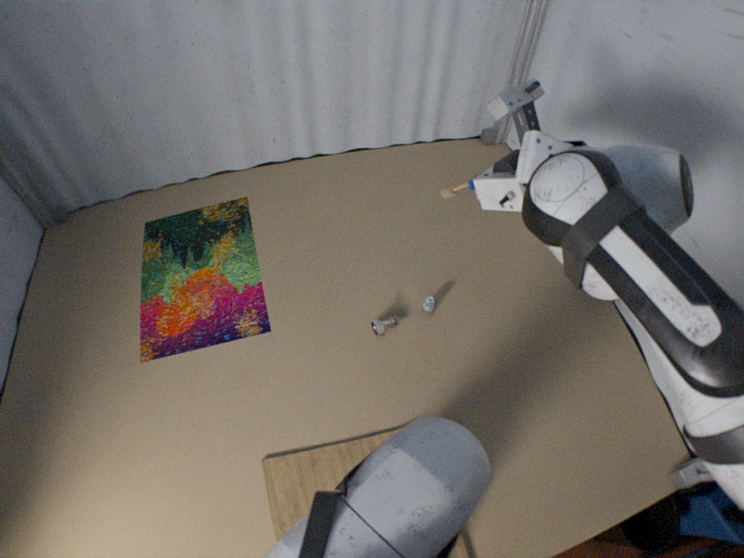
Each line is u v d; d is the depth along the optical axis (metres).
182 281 0.863
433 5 0.806
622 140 0.727
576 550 1.175
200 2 0.666
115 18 0.631
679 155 0.309
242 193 1.026
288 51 0.835
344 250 0.923
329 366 0.763
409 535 0.269
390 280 0.879
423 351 0.786
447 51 0.921
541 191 0.314
